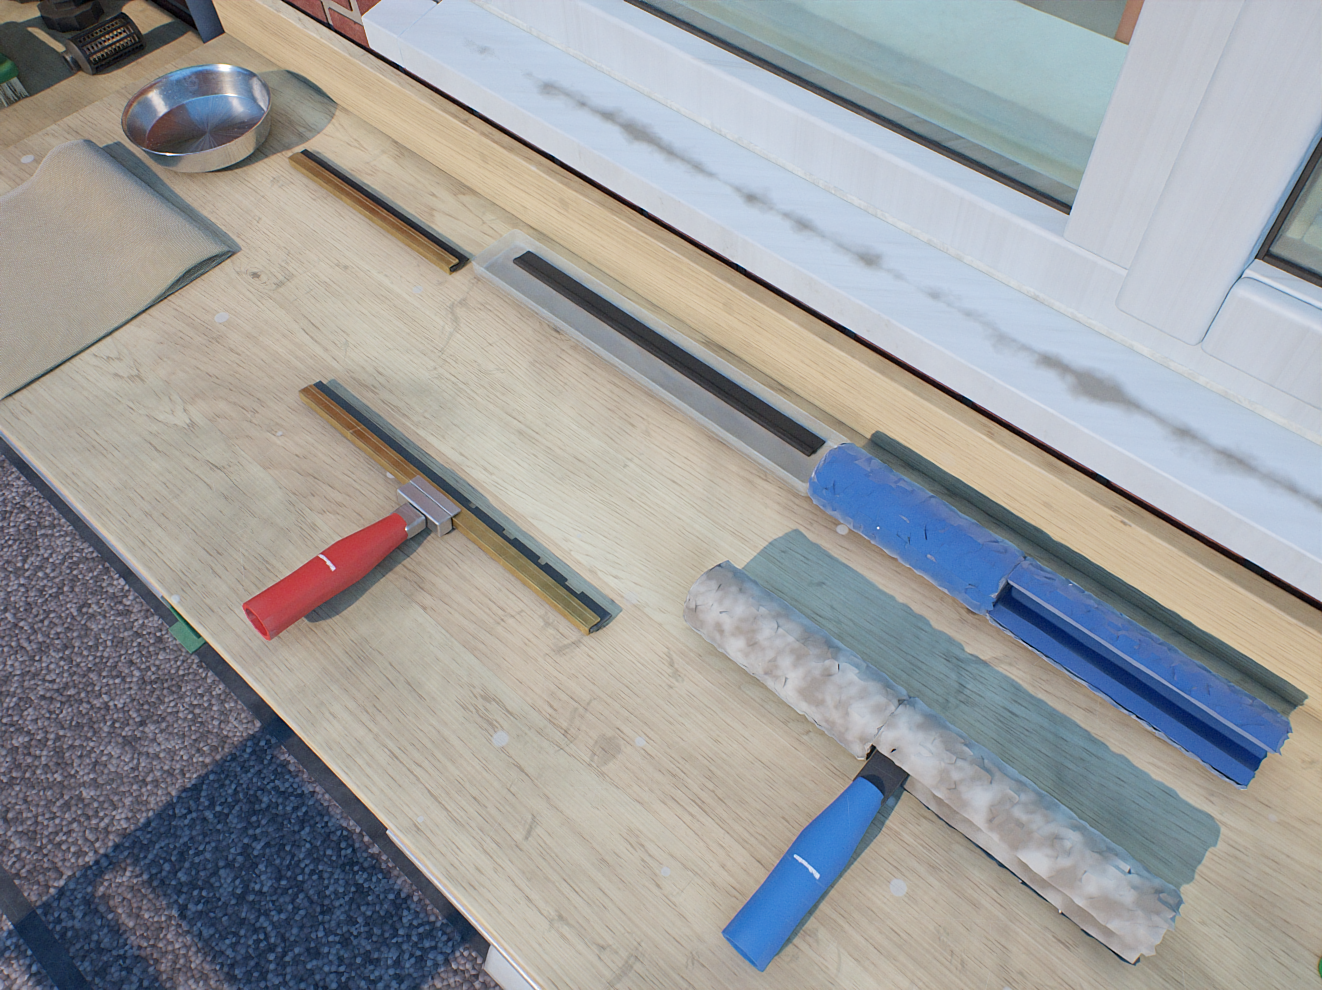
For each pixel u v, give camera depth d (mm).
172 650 1719
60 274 1048
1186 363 691
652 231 941
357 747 764
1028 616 790
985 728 754
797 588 824
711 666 789
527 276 1030
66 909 1498
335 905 1485
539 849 718
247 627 823
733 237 812
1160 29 570
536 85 911
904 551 802
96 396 963
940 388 842
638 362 962
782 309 882
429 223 1078
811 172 814
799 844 680
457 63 939
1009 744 747
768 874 703
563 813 731
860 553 839
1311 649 711
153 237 1050
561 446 911
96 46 1355
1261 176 563
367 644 811
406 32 968
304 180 1123
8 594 1791
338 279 1037
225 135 1151
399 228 1060
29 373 975
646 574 836
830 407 910
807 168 814
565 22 904
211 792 1583
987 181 733
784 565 836
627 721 767
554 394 944
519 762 753
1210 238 604
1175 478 664
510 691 784
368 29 993
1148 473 675
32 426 946
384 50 997
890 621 805
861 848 711
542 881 706
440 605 827
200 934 1471
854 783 703
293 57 1197
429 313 1006
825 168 801
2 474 1935
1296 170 559
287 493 894
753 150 838
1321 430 655
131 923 1483
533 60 926
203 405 952
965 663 783
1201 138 572
